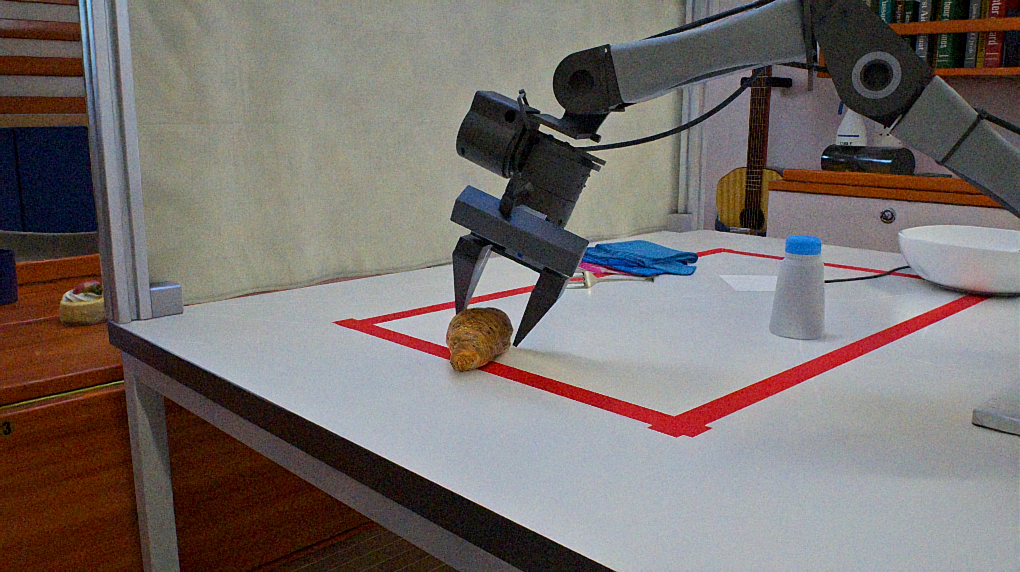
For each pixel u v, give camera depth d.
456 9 1.332
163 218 1.054
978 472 0.587
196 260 1.083
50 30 2.281
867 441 0.644
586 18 1.530
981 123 0.663
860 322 1.010
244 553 1.317
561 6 1.490
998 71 2.092
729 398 0.740
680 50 0.739
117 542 1.166
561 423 0.680
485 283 1.227
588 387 0.769
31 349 1.230
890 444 0.638
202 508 1.254
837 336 0.947
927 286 1.222
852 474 0.585
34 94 2.284
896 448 0.630
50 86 2.310
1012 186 0.661
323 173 1.214
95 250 2.319
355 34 1.210
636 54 0.755
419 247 1.330
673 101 1.748
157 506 1.043
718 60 0.729
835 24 0.679
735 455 0.618
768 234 2.346
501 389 0.763
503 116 0.823
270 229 1.158
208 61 1.054
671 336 0.944
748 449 0.629
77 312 1.359
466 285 0.850
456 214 0.773
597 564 0.471
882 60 0.670
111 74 0.943
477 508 0.542
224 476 1.273
